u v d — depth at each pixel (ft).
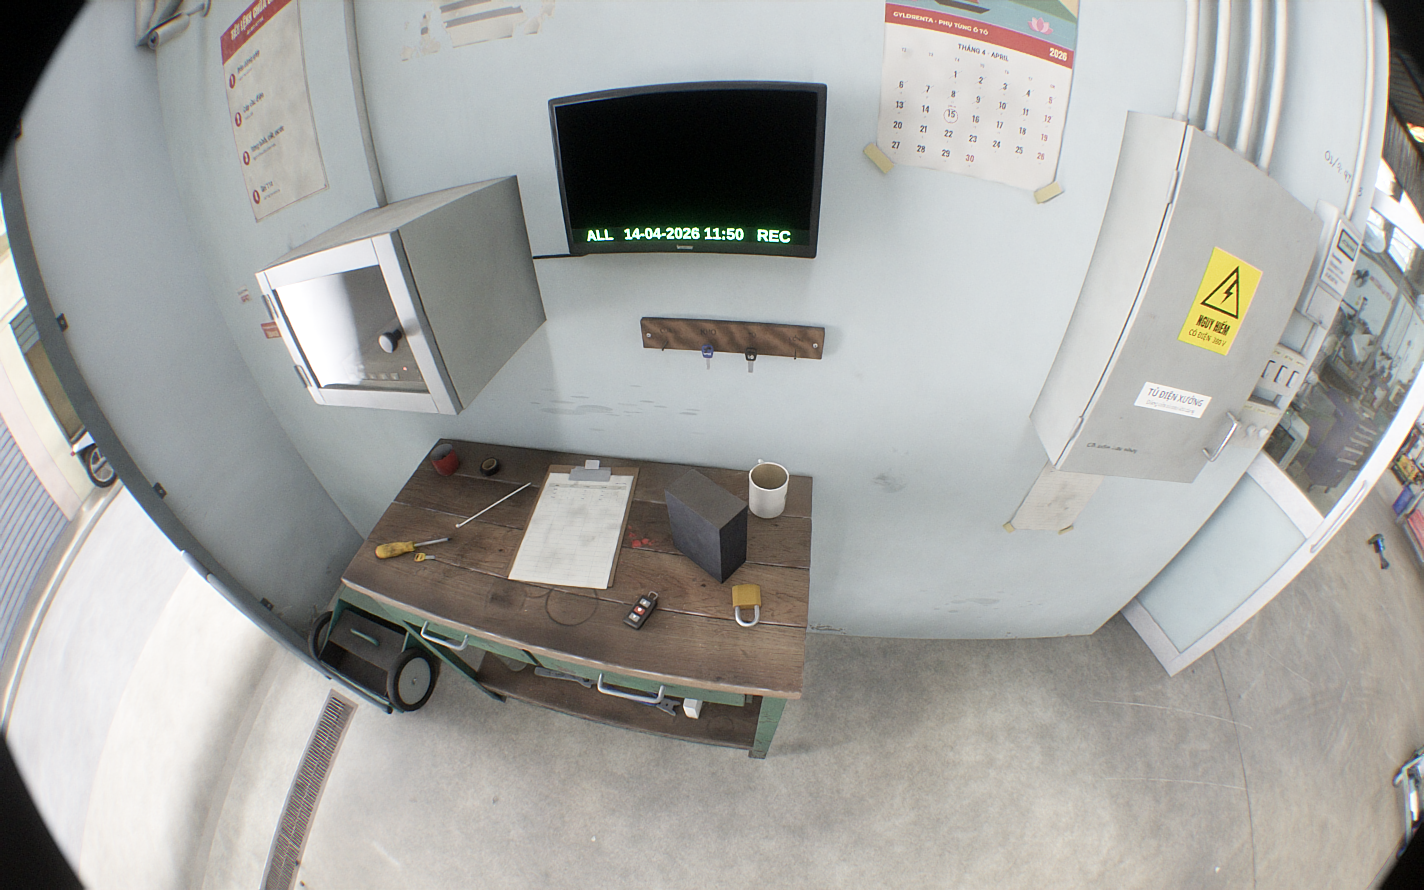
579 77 1.754
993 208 1.928
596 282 2.578
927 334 2.500
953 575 4.090
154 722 2.386
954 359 2.575
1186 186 1.132
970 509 3.433
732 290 2.513
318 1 1.142
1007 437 2.894
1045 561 3.788
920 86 1.597
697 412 3.162
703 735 3.845
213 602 4.565
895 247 2.190
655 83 1.768
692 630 2.459
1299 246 0.979
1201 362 1.643
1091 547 3.570
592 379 3.090
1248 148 1.101
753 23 1.519
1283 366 1.740
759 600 2.549
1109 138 1.479
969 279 2.222
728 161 1.811
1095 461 2.242
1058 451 2.342
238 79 1.338
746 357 2.677
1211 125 1.085
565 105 1.670
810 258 2.089
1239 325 1.422
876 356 2.659
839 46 1.543
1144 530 3.313
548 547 2.859
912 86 1.606
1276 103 0.740
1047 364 2.459
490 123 1.923
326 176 2.083
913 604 4.536
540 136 1.982
